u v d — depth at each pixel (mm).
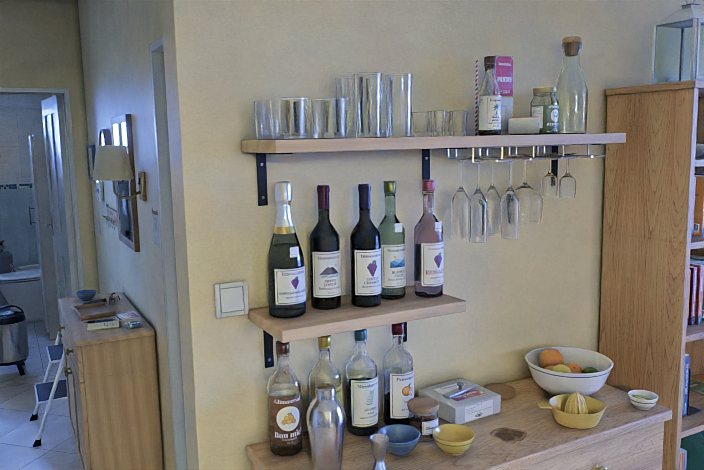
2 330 4736
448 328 1921
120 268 3802
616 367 2155
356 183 1724
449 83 1826
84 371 2870
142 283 3210
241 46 1540
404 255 1682
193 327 1562
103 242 4373
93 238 4746
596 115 2105
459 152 1869
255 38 1554
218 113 1532
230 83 1538
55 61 4503
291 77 1607
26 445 3684
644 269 2029
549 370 1841
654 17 2179
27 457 3542
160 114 2656
